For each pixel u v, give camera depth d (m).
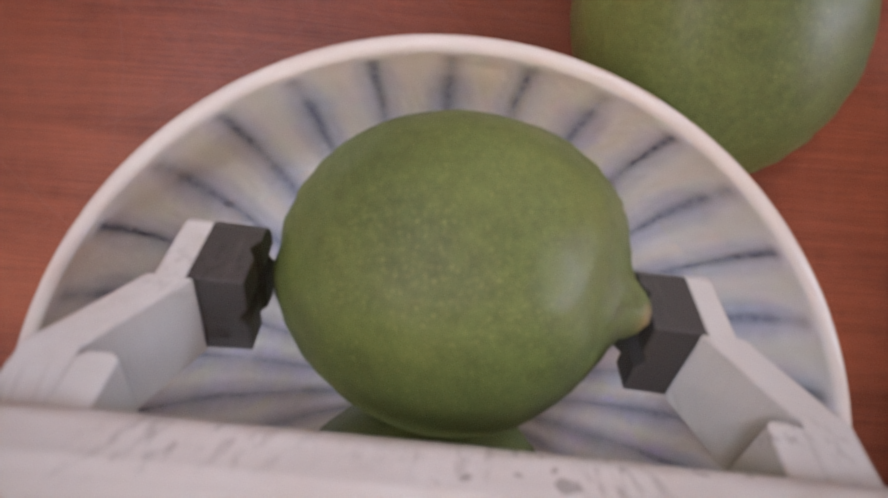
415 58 0.112
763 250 0.118
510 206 0.089
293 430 0.070
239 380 0.150
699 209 0.126
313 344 0.100
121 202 0.112
